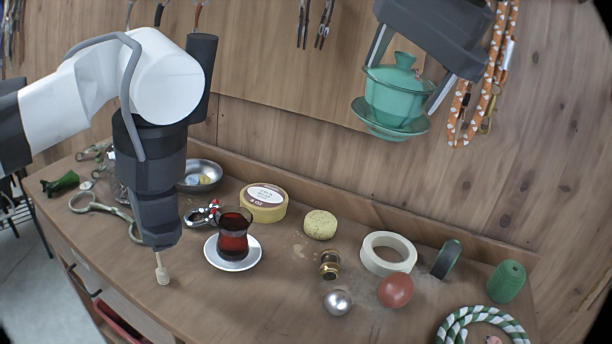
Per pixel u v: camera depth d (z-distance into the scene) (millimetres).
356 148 632
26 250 1239
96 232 492
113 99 911
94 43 235
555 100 413
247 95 667
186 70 232
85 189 596
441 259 511
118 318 906
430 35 225
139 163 277
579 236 458
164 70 219
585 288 471
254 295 452
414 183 606
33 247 1287
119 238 496
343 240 605
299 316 426
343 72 564
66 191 574
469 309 432
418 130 324
